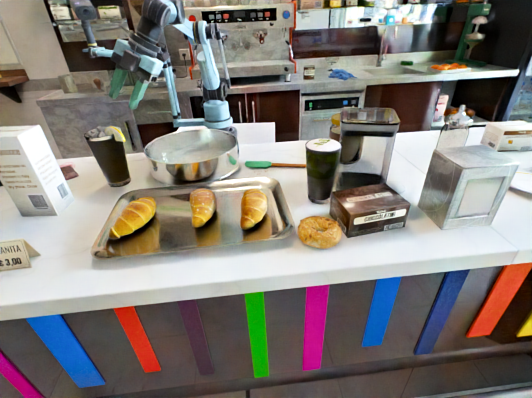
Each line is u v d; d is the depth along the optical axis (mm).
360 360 898
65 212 708
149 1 619
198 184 761
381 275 540
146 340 726
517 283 762
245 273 517
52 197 677
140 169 897
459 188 544
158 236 609
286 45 2114
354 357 885
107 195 770
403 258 534
